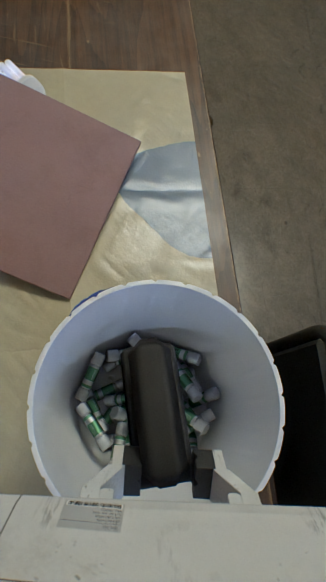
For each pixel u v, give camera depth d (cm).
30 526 14.2
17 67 55.7
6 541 13.6
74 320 33.5
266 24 183.6
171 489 40.8
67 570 12.8
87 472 39.7
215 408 45.4
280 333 136.5
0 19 63.0
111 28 65.6
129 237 54.0
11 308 48.8
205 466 19.4
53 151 52.7
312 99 172.7
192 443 43.5
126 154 55.1
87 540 13.9
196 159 59.5
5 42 61.7
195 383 44.2
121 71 62.9
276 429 32.5
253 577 13.0
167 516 15.1
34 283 48.8
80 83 61.0
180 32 67.4
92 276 51.5
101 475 18.1
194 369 47.8
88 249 51.2
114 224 54.2
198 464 19.5
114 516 14.9
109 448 44.9
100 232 53.6
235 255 143.6
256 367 36.3
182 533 14.5
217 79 168.8
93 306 34.2
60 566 12.9
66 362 38.8
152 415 19.3
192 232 55.5
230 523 15.0
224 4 184.0
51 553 13.3
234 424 41.0
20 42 62.1
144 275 52.5
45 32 63.4
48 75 60.6
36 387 31.1
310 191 157.1
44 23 63.9
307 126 167.4
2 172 50.6
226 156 156.8
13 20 63.3
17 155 51.5
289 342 56.1
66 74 60.9
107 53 63.7
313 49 182.6
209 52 173.1
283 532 14.8
